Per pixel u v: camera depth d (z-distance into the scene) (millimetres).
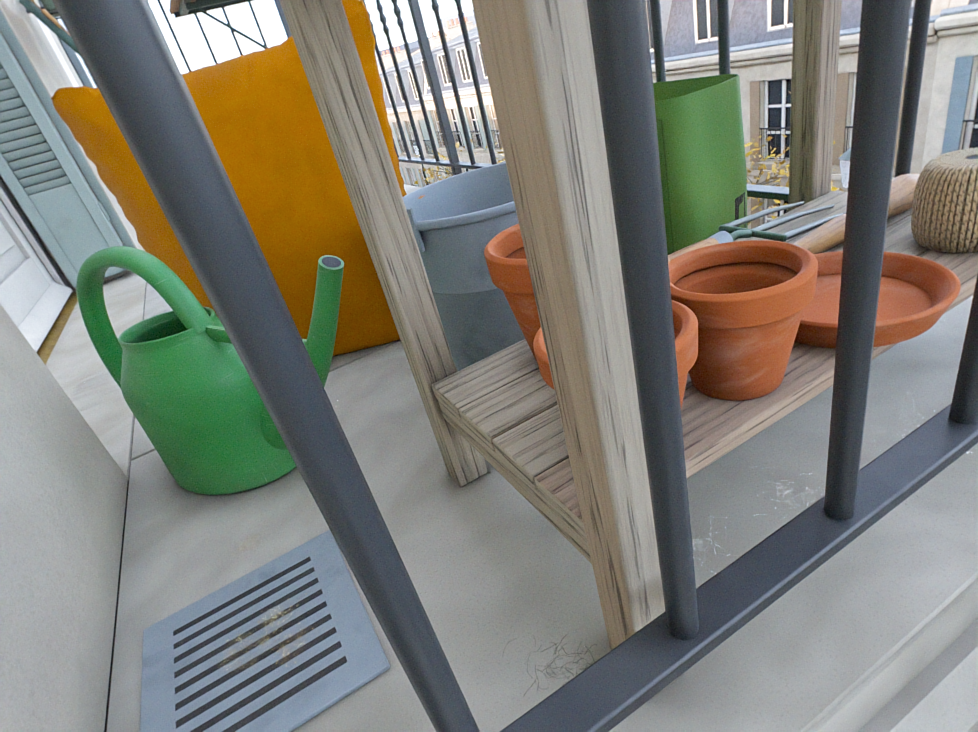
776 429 511
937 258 460
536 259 219
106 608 503
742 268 382
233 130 713
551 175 187
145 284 1671
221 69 714
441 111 1472
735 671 342
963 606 357
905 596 356
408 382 756
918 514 403
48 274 1722
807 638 348
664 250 169
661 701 338
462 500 531
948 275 392
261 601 478
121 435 831
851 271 226
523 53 171
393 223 426
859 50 192
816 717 312
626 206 161
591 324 215
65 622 431
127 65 96
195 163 106
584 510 289
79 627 446
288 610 462
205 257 113
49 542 464
